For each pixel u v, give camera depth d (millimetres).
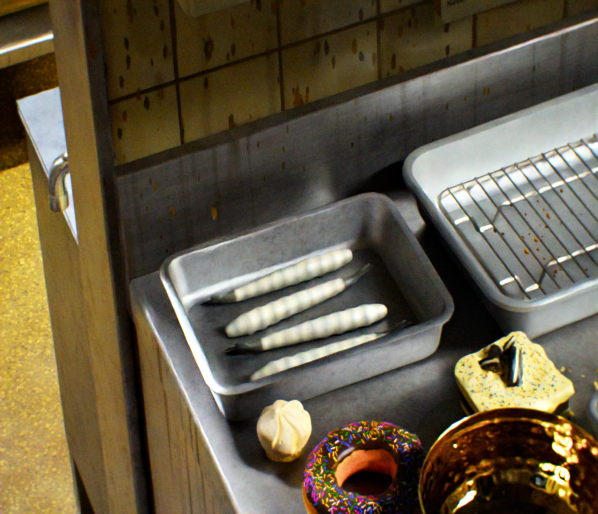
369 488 1417
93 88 1535
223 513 1451
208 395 1505
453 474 1380
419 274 1552
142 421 1729
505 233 1635
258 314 1547
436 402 1483
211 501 1494
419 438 1454
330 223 1613
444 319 1492
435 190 1663
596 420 1393
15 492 2640
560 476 1381
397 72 1666
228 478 1434
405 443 1402
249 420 1480
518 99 1712
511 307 1485
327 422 1473
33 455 2693
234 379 1511
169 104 1581
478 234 1636
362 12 1620
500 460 1392
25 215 3120
